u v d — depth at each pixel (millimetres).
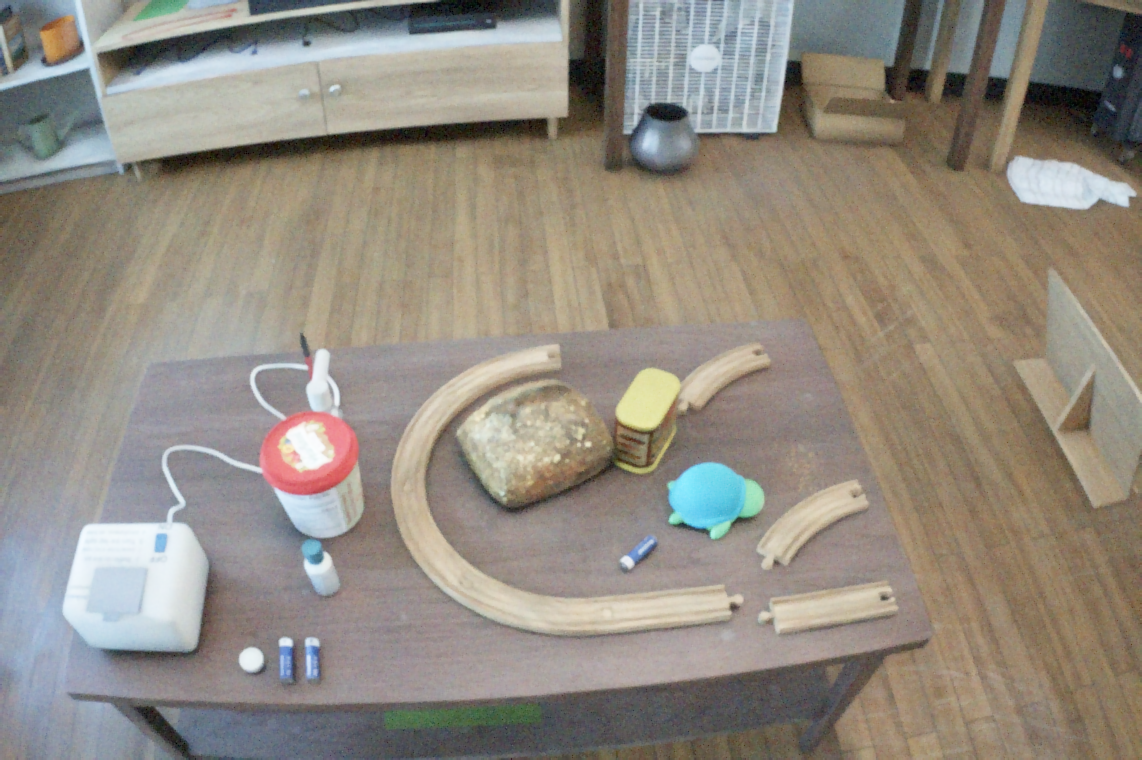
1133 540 1433
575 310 1899
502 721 1061
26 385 1694
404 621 874
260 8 2014
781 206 2235
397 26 2265
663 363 1170
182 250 2069
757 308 1918
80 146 2396
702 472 954
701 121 2531
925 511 1504
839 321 1894
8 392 1675
